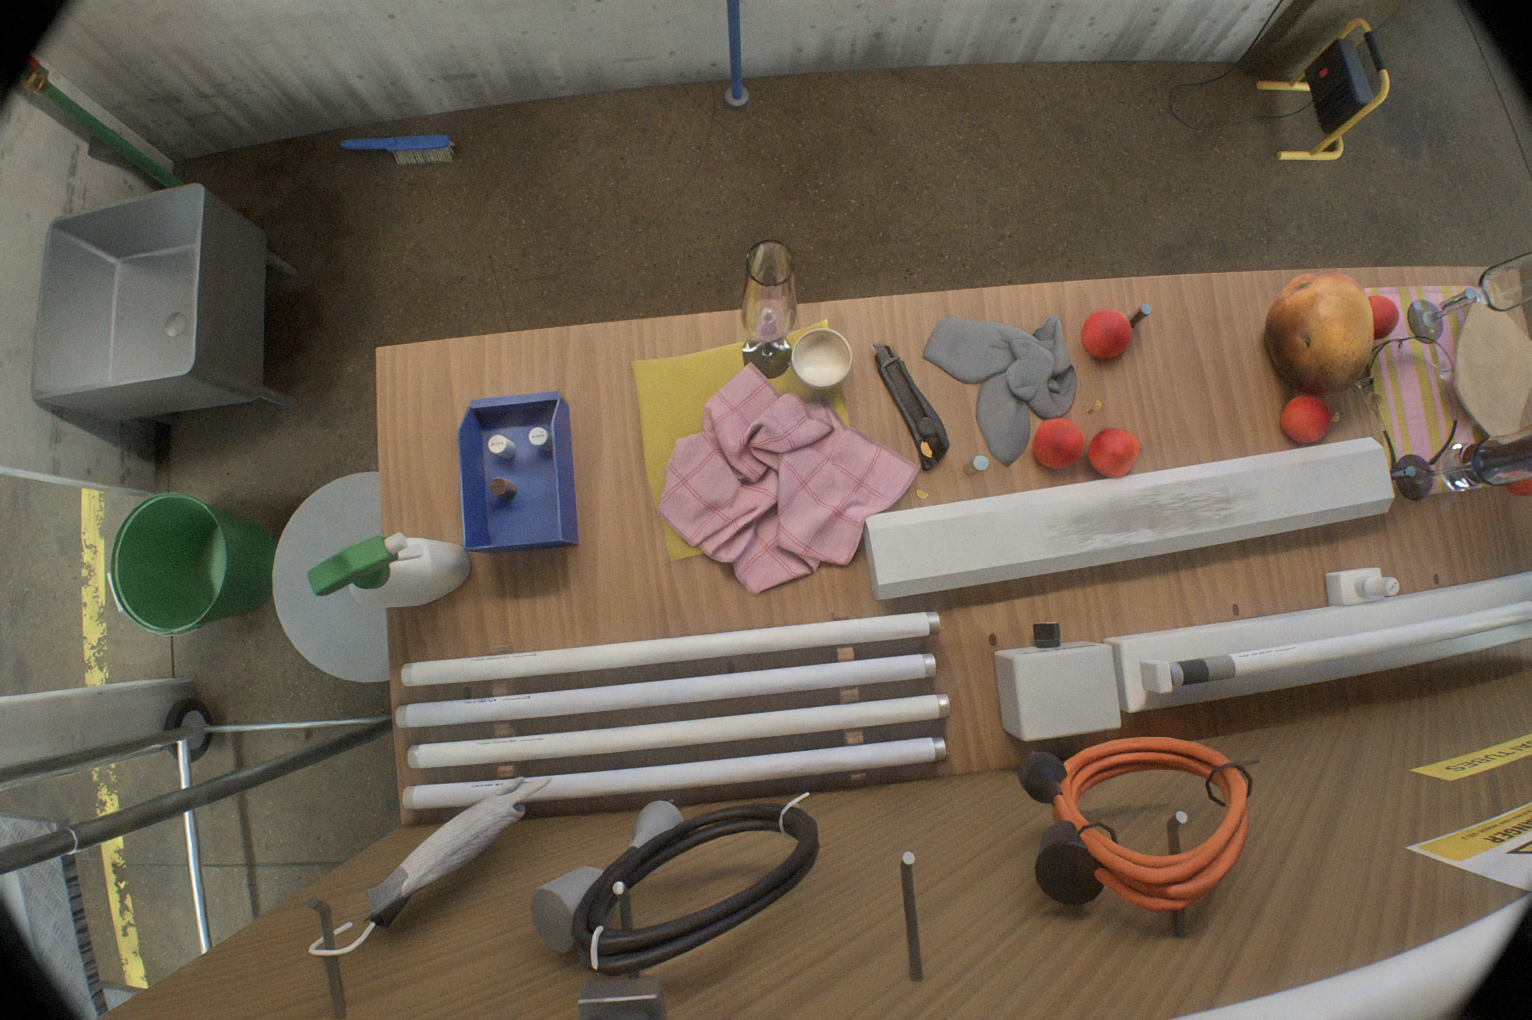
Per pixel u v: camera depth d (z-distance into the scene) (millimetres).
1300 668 796
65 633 1687
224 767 1658
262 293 1601
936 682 836
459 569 809
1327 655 761
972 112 1861
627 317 1790
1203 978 357
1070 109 1867
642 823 534
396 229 1811
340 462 1743
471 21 1548
